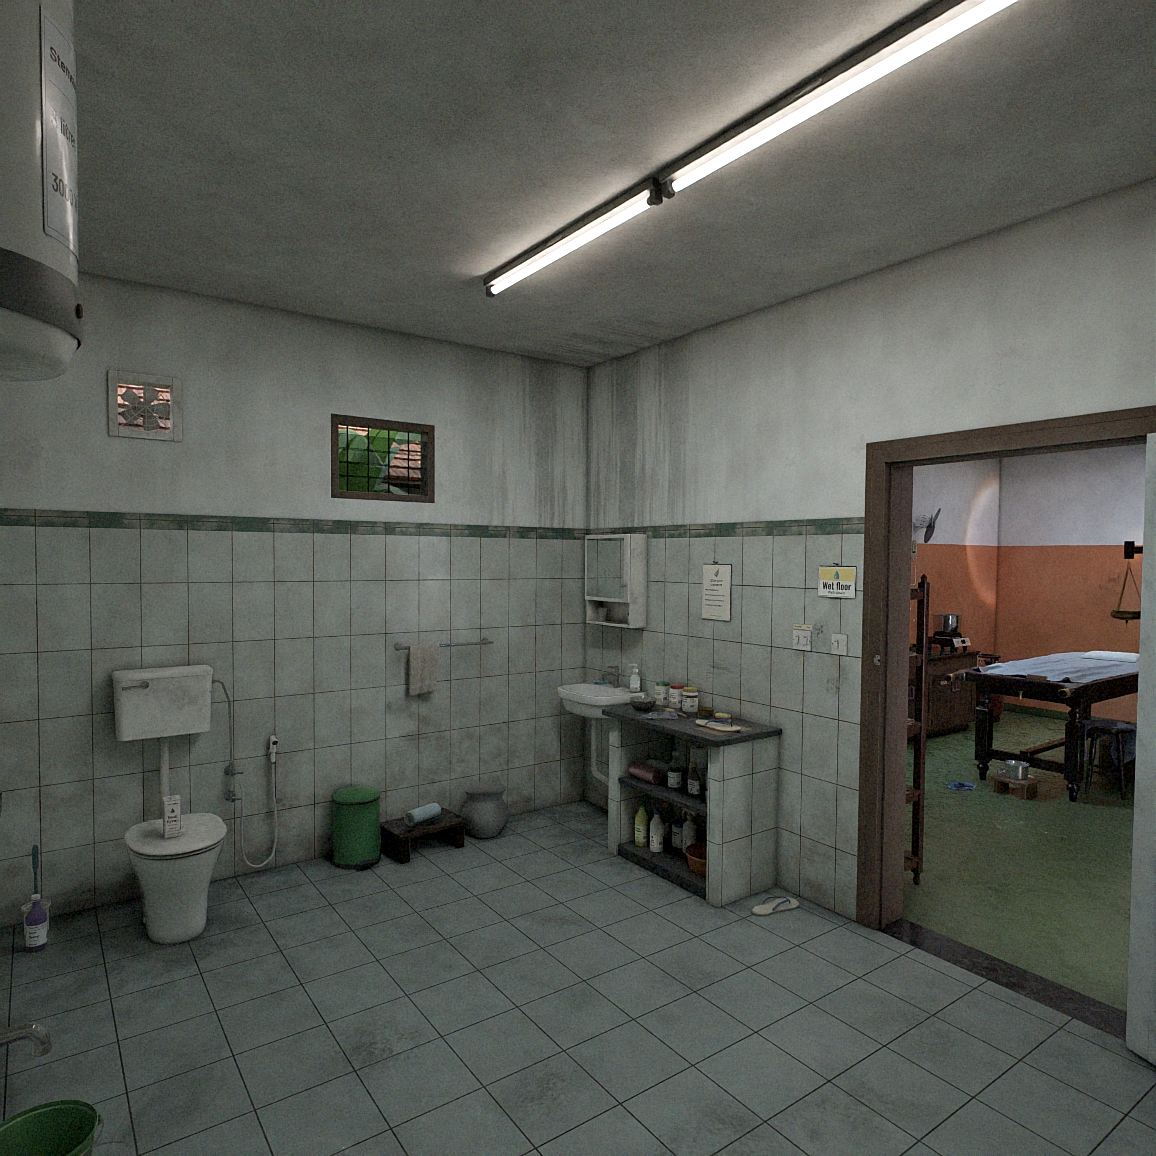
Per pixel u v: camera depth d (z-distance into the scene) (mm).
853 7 1739
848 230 2917
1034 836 4535
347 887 3759
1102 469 7543
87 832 3498
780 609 3771
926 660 3801
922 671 3791
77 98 2112
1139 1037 2510
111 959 3074
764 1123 2211
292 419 3973
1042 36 1830
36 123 611
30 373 684
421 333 4314
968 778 5731
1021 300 2842
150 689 3486
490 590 4683
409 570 4370
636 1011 2752
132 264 3321
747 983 2939
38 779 3383
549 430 4905
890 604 3335
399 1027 2647
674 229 2921
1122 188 2571
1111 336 2607
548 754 4975
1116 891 3788
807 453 3637
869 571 3362
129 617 3566
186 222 2896
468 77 2005
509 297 3703
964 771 5920
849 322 3440
